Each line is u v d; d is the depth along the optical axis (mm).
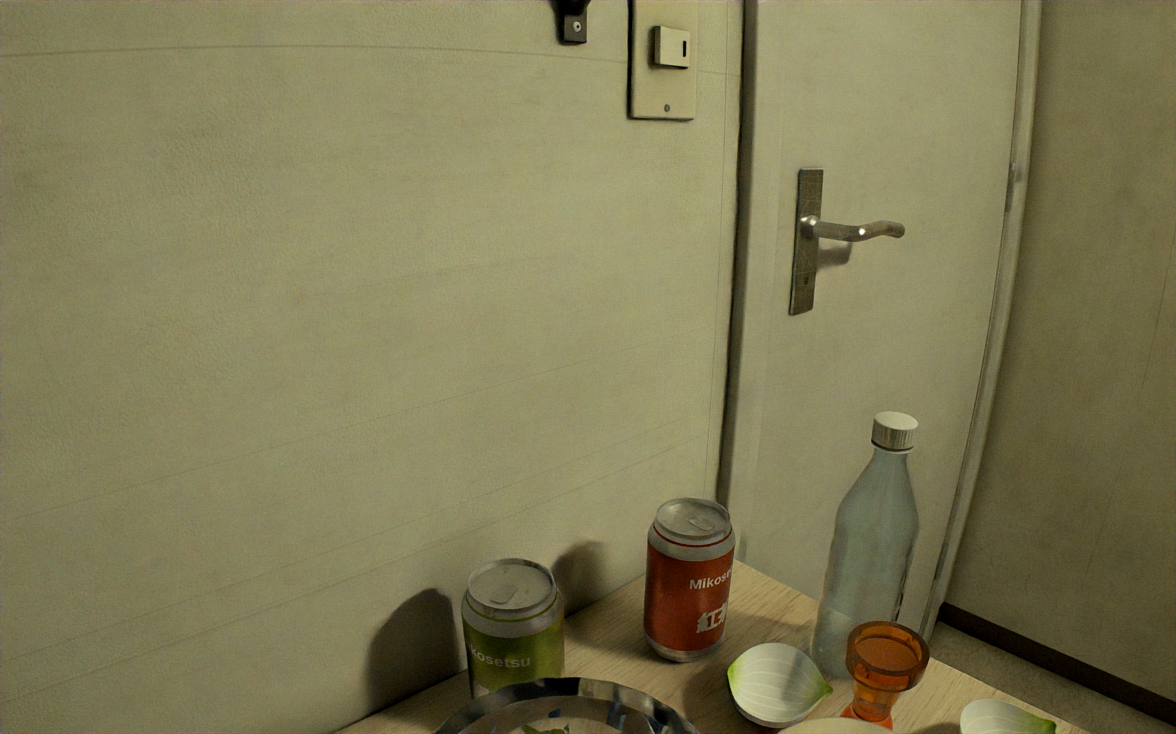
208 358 338
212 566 361
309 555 404
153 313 312
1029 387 1320
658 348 579
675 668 517
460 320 442
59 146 263
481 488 486
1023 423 1343
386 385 416
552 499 537
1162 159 1036
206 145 311
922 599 1397
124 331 304
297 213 353
